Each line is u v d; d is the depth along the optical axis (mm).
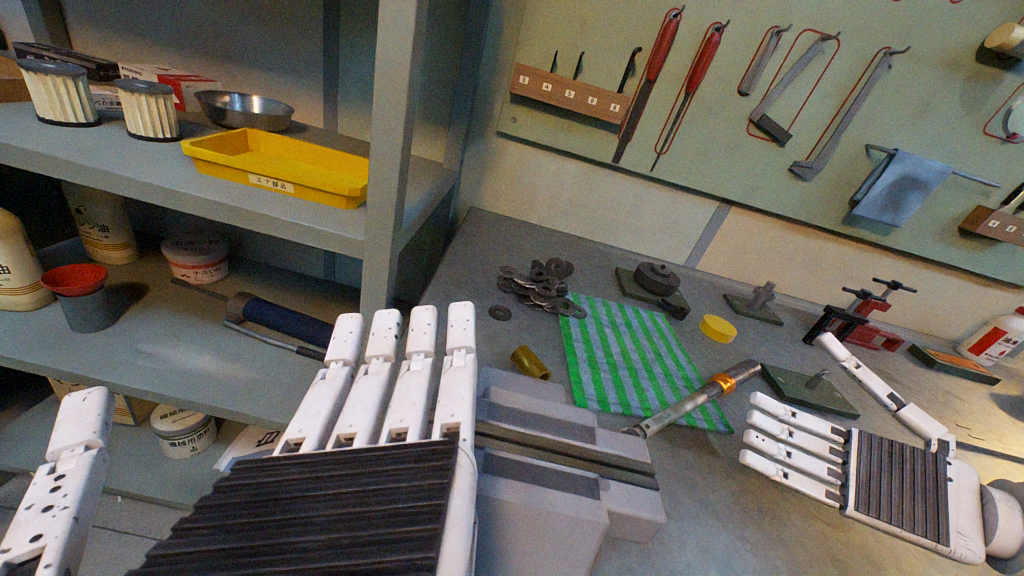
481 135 790
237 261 970
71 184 752
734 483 382
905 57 646
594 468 209
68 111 490
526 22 665
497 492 183
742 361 536
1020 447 574
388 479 103
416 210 561
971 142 703
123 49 762
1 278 645
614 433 235
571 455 214
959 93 666
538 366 415
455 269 600
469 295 547
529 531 185
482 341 467
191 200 439
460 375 159
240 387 673
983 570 371
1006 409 692
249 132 572
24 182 850
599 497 195
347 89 766
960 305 898
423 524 88
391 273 478
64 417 139
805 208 789
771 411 367
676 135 738
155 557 88
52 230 928
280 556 84
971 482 303
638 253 886
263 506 100
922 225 788
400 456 114
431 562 80
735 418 469
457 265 613
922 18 618
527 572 190
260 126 643
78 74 482
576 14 653
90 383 628
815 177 757
